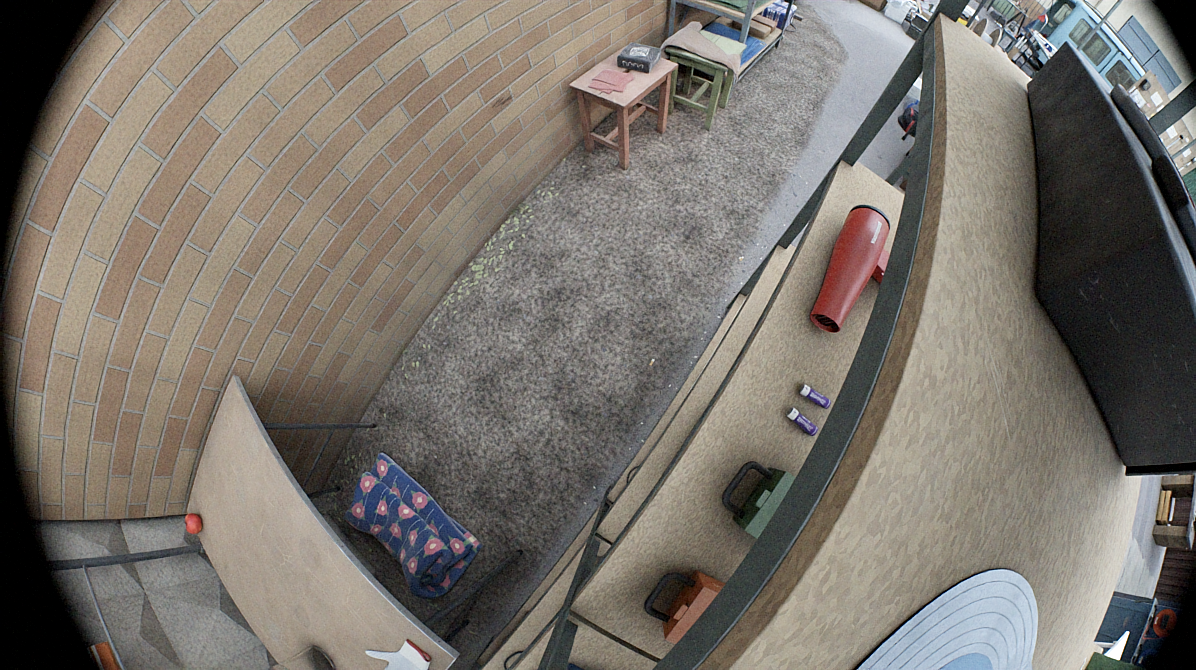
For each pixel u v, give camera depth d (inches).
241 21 10.00
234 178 17.60
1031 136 6.05
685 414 30.81
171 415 17.75
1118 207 2.17
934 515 3.58
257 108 16.14
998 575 3.04
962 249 4.73
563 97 52.86
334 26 17.40
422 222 44.18
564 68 47.86
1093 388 3.53
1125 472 2.82
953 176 5.23
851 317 18.22
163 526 15.86
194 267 17.12
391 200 37.05
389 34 22.61
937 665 2.68
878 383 4.75
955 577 3.22
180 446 19.26
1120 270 2.17
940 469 3.76
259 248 23.52
